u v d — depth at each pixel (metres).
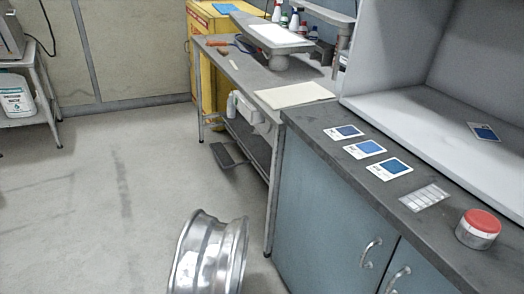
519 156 0.918
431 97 1.222
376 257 0.872
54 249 1.681
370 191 0.800
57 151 2.357
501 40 1.064
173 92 3.027
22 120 2.264
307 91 1.502
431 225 0.718
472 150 0.930
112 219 1.866
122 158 2.338
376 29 1.078
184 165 2.317
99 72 2.670
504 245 0.687
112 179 2.147
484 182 0.809
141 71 2.807
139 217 1.891
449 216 0.745
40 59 2.407
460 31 1.167
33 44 2.305
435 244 0.674
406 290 0.796
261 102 1.398
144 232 1.803
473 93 1.166
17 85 2.193
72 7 2.373
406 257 0.774
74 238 1.742
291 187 1.238
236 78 1.598
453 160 0.881
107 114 2.837
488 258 0.655
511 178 0.830
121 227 1.822
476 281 0.609
